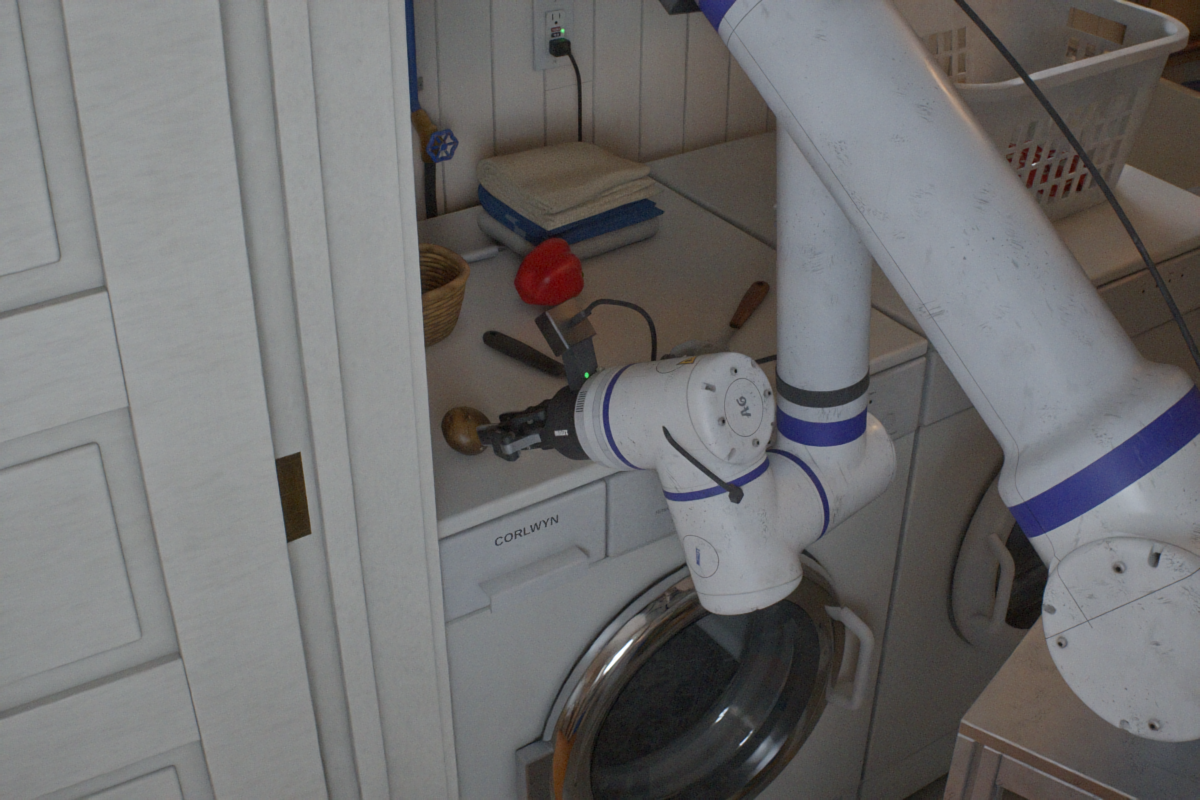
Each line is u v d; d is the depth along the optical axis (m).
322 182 1.127
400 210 1.181
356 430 1.256
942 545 1.992
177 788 1.277
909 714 2.160
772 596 1.283
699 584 1.305
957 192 0.951
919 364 1.764
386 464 1.292
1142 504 0.904
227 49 1.030
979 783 1.155
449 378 1.664
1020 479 0.952
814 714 1.908
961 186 0.951
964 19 2.221
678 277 1.889
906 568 1.964
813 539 1.338
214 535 1.169
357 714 1.395
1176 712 0.914
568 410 1.364
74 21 0.917
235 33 1.028
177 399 1.093
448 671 1.532
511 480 1.492
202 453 1.127
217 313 1.079
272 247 1.127
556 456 1.531
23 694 1.146
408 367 1.258
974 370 0.968
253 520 1.184
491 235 1.966
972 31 2.241
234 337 1.096
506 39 2.104
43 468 1.060
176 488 1.128
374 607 1.360
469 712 1.580
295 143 1.085
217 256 1.057
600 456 1.333
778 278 1.293
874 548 1.895
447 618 1.489
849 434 1.335
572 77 2.203
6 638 1.107
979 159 0.960
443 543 1.442
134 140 0.980
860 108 0.964
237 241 1.061
